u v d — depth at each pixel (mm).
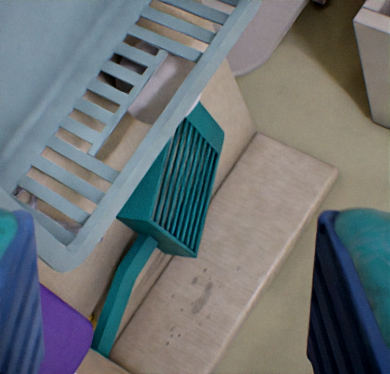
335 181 926
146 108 682
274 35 993
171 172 849
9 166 636
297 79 995
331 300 118
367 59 834
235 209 921
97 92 643
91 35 663
